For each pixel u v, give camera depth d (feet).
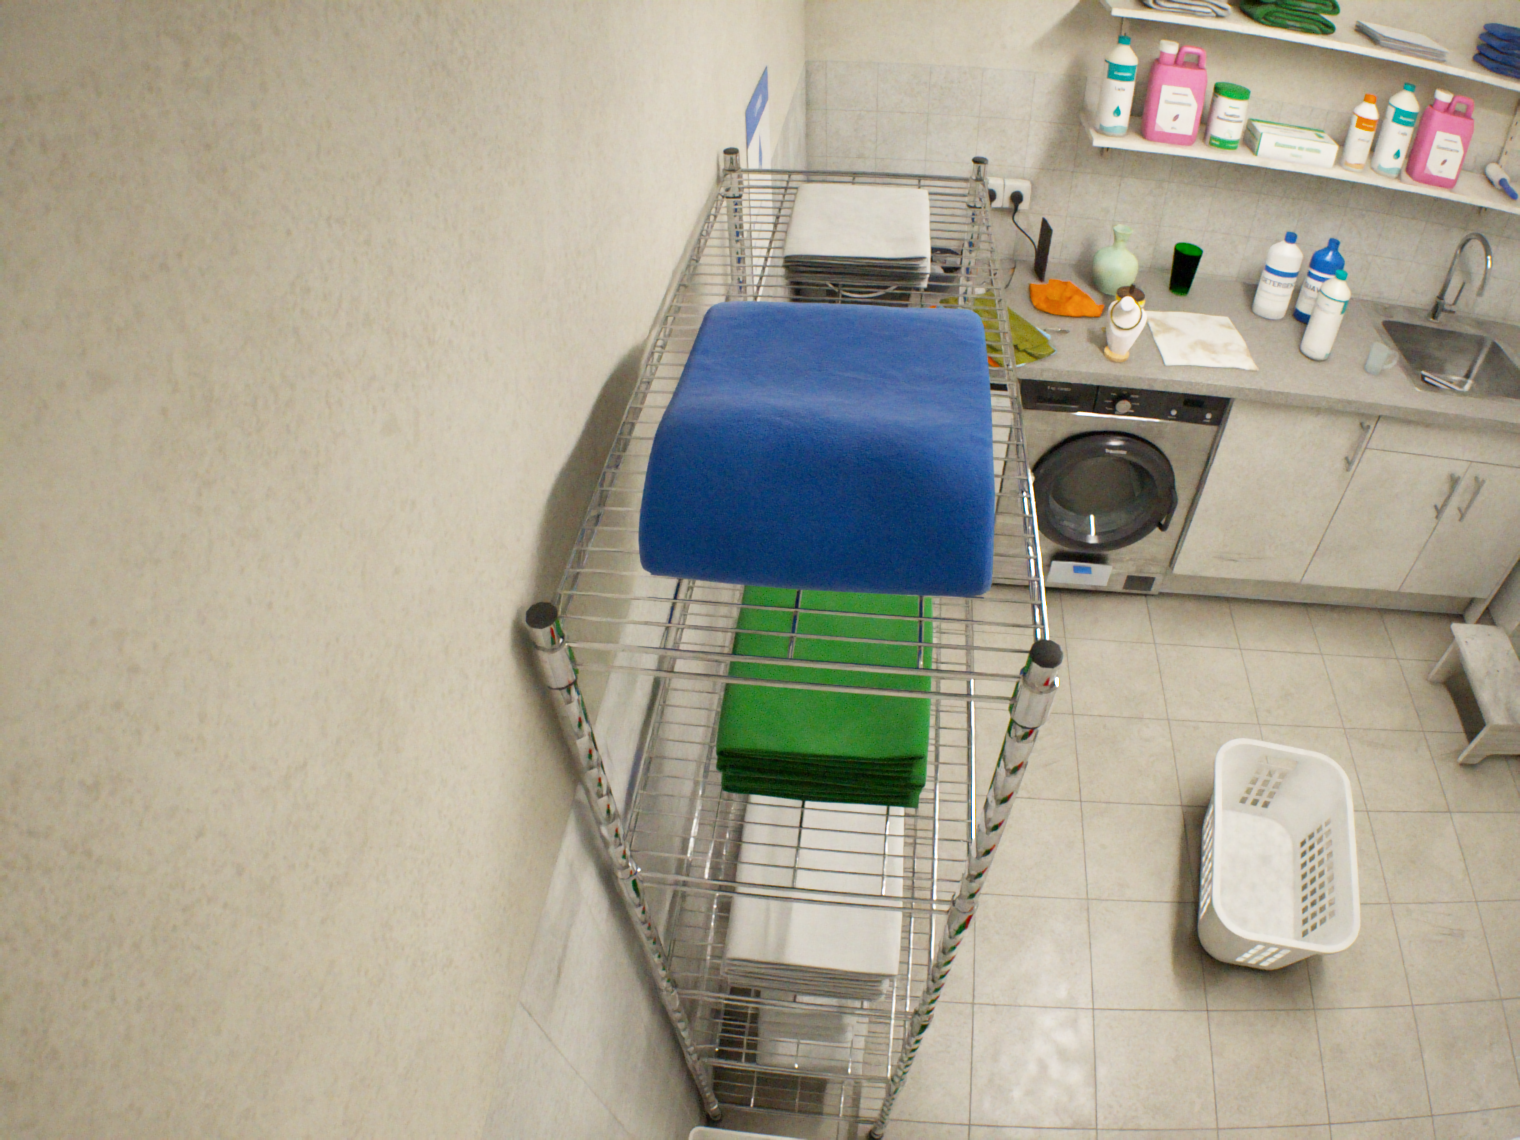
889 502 2.228
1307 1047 6.339
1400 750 8.195
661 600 2.382
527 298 2.148
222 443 1.118
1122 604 9.745
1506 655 7.912
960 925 3.108
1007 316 3.286
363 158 1.365
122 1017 0.931
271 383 1.212
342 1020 1.462
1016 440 2.911
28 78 0.704
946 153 8.532
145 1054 0.965
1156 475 8.406
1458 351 8.360
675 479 2.302
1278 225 8.402
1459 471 7.772
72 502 0.863
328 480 1.387
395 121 1.443
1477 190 7.073
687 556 2.306
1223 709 8.715
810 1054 5.899
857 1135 6.240
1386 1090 5.981
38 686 0.826
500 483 2.095
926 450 2.262
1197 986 6.822
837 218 3.658
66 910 0.855
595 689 2.988
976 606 9.819
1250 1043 6.433
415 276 1.596
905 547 2.206
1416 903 7.068
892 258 3.384
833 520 2.247
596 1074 3.201
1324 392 7.410
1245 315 8.312
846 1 7.585
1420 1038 6.224
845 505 2.250
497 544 2.106
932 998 3.730
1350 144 7.002
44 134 0.743
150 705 1.007
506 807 2.249
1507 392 7.918
